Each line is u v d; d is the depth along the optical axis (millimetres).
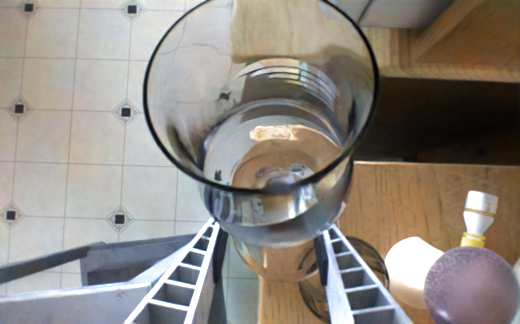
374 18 368
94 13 1294
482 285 258
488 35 328
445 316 265
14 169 1254
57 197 1248
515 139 721
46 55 1283
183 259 132
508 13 289
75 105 1271
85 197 1249
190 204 1249
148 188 1252
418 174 396
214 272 139
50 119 1267
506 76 406
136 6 1297
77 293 382
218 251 140
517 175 397
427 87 495
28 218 1243
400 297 351
